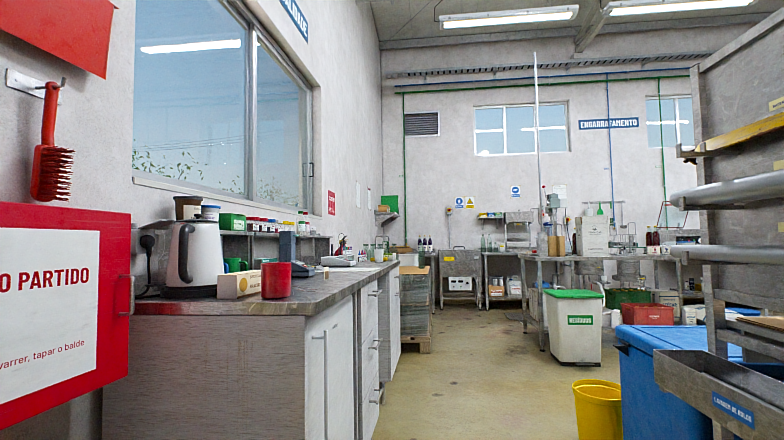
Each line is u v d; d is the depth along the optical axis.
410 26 6.149
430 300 5.390
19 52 0.837
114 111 1.083
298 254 2.171
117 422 0.968
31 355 0.691
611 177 6.079
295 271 1.594
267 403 0.929
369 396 1.659
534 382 2.727
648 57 5.927
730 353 1.228
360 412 1.508
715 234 1.117
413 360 3.285
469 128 6.396
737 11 5.841
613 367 3.014
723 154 1.021
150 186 1.208
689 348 1.275
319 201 3.039
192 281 1.033
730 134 1.008
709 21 5.941
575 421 2.132
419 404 2.392
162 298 1.035
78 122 0.972
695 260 1.015
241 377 0.940
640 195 6.046
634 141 6.102
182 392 0.954
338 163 3.581
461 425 2.109
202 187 1.684
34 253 0.701
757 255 0.819
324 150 3.136
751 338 0.990
